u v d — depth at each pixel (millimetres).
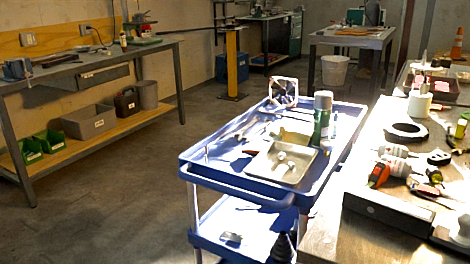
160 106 3486
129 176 2606
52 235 1977
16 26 2473
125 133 2931
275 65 6019
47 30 2680
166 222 2088
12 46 2462
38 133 2613
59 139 2639
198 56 4588
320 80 3414
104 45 3067
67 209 2218
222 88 4760
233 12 5150
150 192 2398
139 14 2963
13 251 1846
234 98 4296
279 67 5870
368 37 3419
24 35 2481
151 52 2947
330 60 3338
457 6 4951
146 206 2244
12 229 2024
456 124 1300
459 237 674
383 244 711
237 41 5321
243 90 4648
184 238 1951
